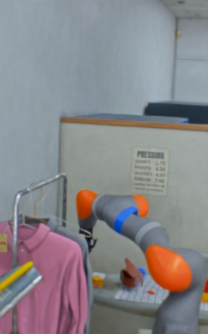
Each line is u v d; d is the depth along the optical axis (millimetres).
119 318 3338
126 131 3165
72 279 1947
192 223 3144
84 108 3718
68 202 3314
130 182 3201
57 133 3219
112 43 4325
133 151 3168
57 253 1952
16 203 1882
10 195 2622
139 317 3305
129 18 4855
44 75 2931
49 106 3048
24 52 2640
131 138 3164
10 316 2030
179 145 3101
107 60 4216
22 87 2655
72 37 3337
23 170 2757
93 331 3394
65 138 3262
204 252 3010
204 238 3139
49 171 3137
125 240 3258
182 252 2109
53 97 3100
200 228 3137
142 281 2807
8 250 1994
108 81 4300
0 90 2417
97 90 4005
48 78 2995
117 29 4449
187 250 2131
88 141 3230
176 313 2109
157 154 3135
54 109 3133
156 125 3105
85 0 3530
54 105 3127
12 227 2000
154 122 3131
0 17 2347
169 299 2173
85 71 3668
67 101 3350
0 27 2357
